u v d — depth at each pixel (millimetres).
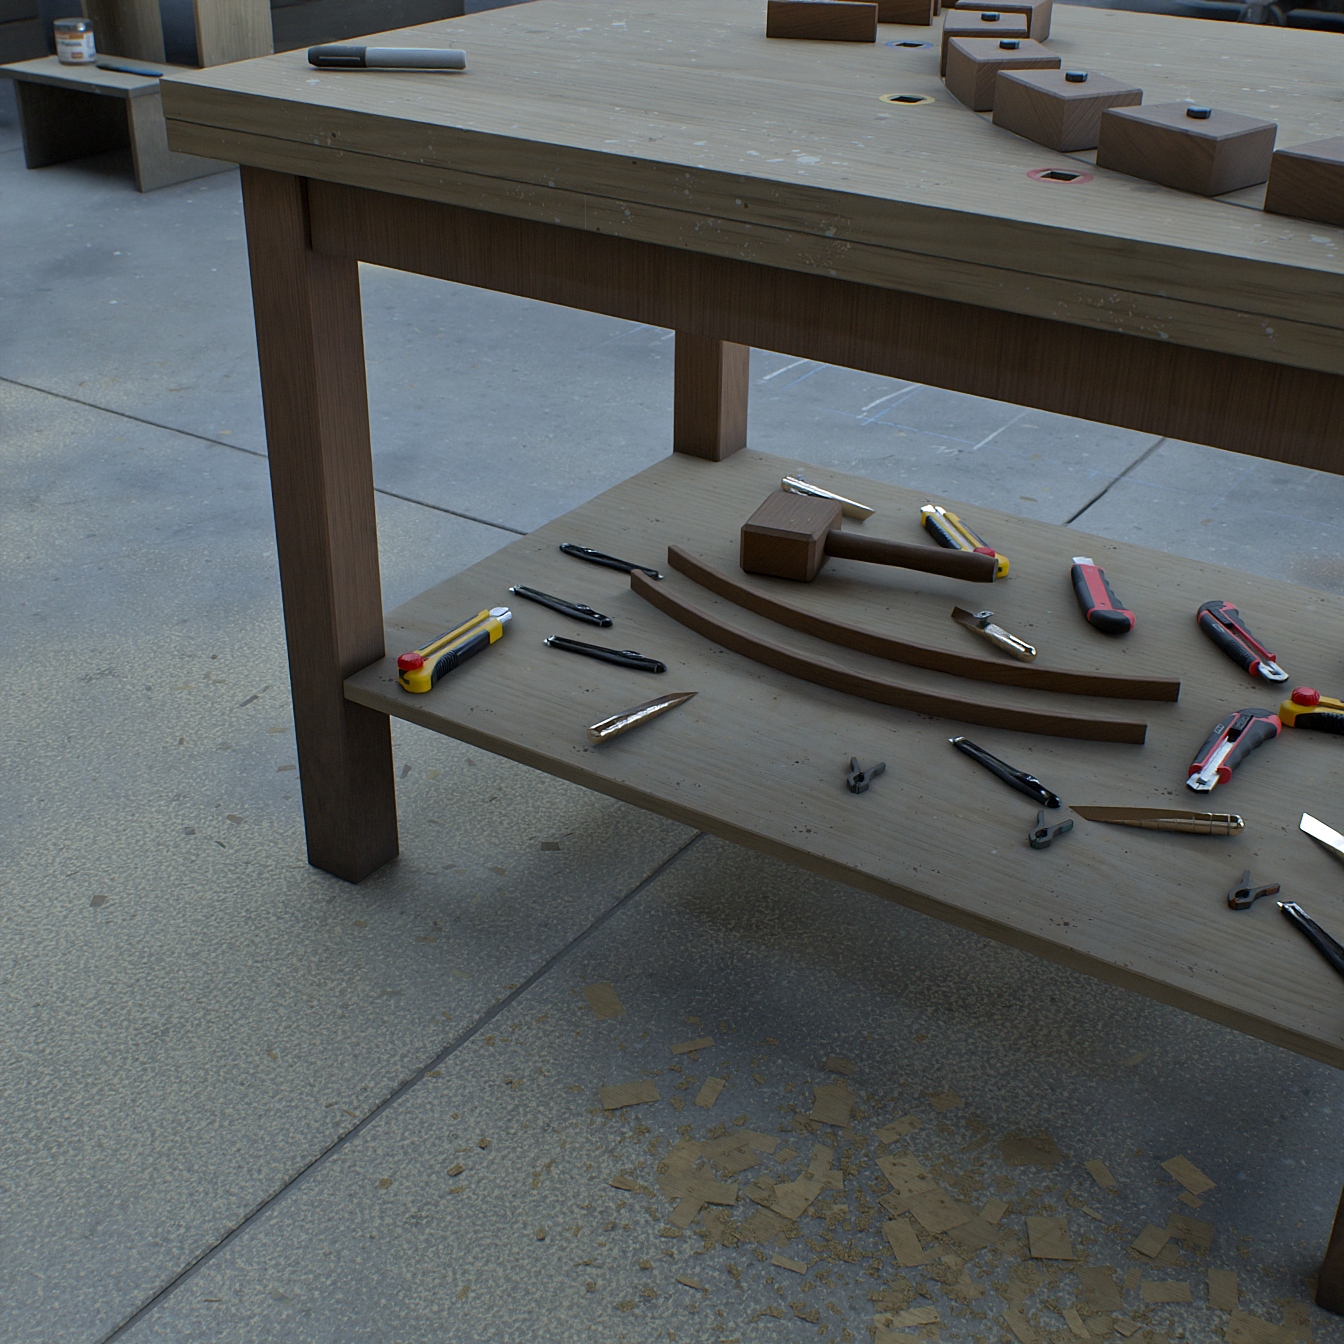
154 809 2003
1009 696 1756
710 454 2275
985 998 1731
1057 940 1416
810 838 1537
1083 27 1797
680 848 1950
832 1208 1490
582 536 2073
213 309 3582
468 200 1390
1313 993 1362
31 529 2654
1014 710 1688
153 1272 1423
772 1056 1655
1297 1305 1406
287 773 2072
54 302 3610
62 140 4622
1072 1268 1436
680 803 1582
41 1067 1631
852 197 1208
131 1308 1392
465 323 3521
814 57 1638
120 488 2791
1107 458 2943
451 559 2579
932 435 3024
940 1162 1537
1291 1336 1379
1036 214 1162
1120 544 2069
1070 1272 1433
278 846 1943
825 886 1889
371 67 1561
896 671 1798
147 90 4279
